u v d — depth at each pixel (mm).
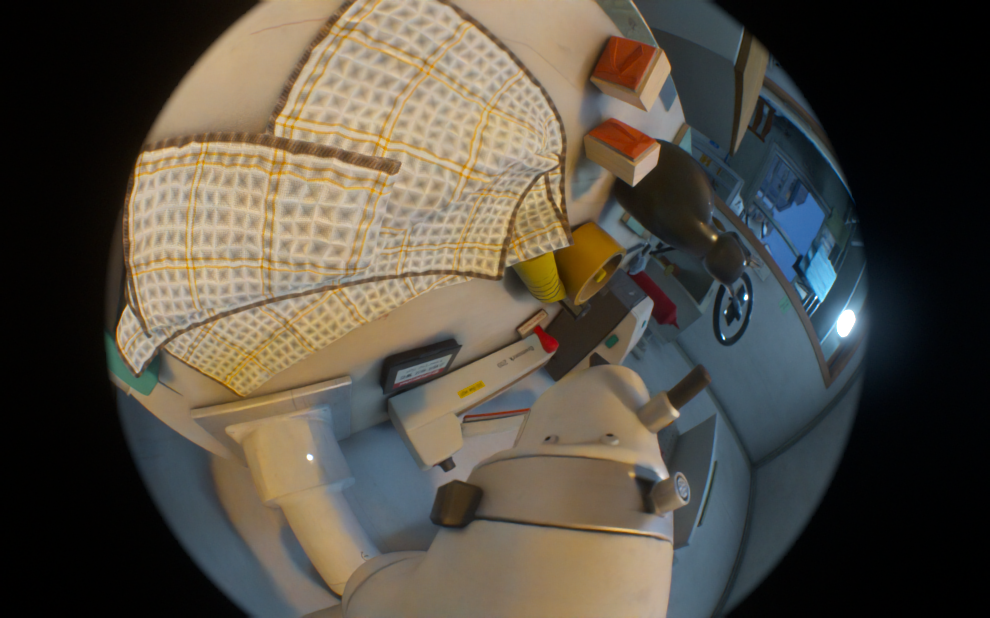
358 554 125
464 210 142
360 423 319
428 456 264
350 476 190
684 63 193
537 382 583
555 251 272
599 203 249
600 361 120
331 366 185
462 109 90
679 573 231
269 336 113
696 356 1014
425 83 72
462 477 374
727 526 342
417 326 225
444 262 166
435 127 87
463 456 403
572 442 64
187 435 80
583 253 244
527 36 67
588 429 66
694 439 494
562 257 260
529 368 412
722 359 883
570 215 234
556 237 151
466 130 94
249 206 54
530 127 109
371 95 64
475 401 354
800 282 749
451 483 52
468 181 105
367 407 291
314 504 138
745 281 485
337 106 58
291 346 127
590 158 169
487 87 87
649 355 875
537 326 393
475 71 76
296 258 80
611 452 51
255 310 95
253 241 63
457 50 63
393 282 154
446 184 102
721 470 557
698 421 716
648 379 764
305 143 51
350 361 198
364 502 279
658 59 62
